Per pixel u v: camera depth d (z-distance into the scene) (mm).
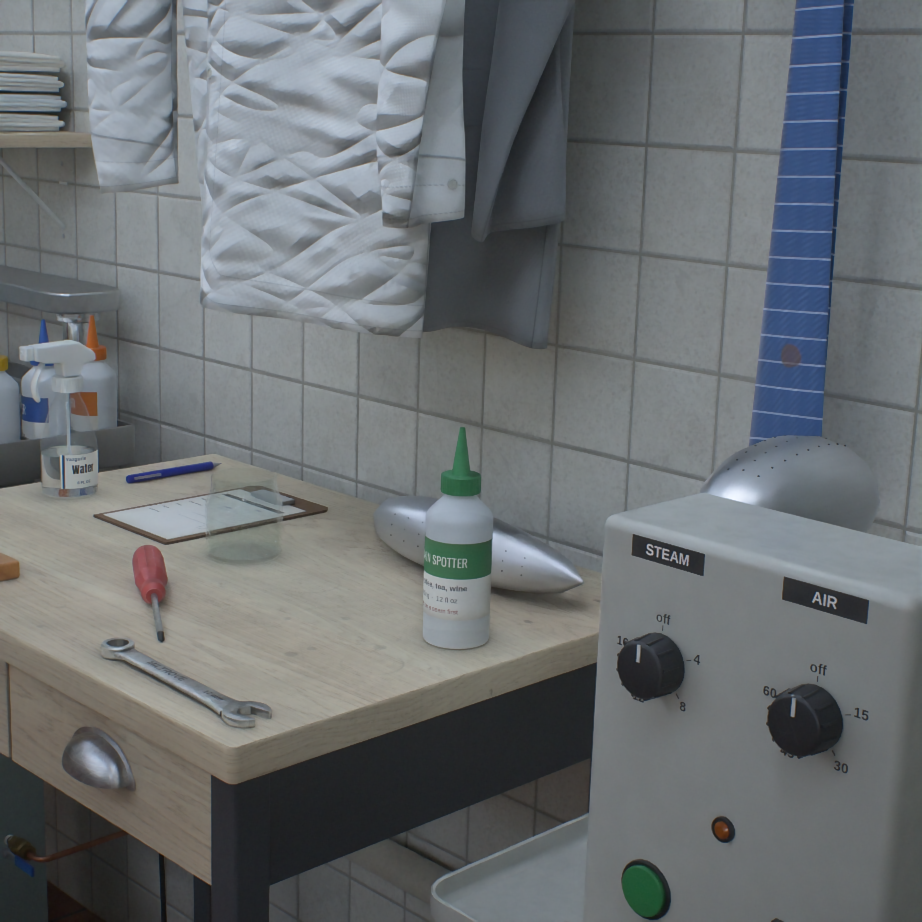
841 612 636
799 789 663
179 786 1312
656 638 699
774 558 662
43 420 2062
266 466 2180
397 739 1377
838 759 647
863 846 644
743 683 677
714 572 680
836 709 640
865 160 1459
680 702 703
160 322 2317
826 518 1122
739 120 1550
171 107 1757
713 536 690
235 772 1197
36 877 2368
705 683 692
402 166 1397
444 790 1432
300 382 2103
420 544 1618
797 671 656
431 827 2034
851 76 1456
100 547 1686
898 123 1428
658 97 1616
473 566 1398
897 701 624
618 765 735
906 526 1480
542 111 1535
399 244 1526
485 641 1428
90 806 1425
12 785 2309
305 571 1627
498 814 1939
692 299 1620
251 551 1689
